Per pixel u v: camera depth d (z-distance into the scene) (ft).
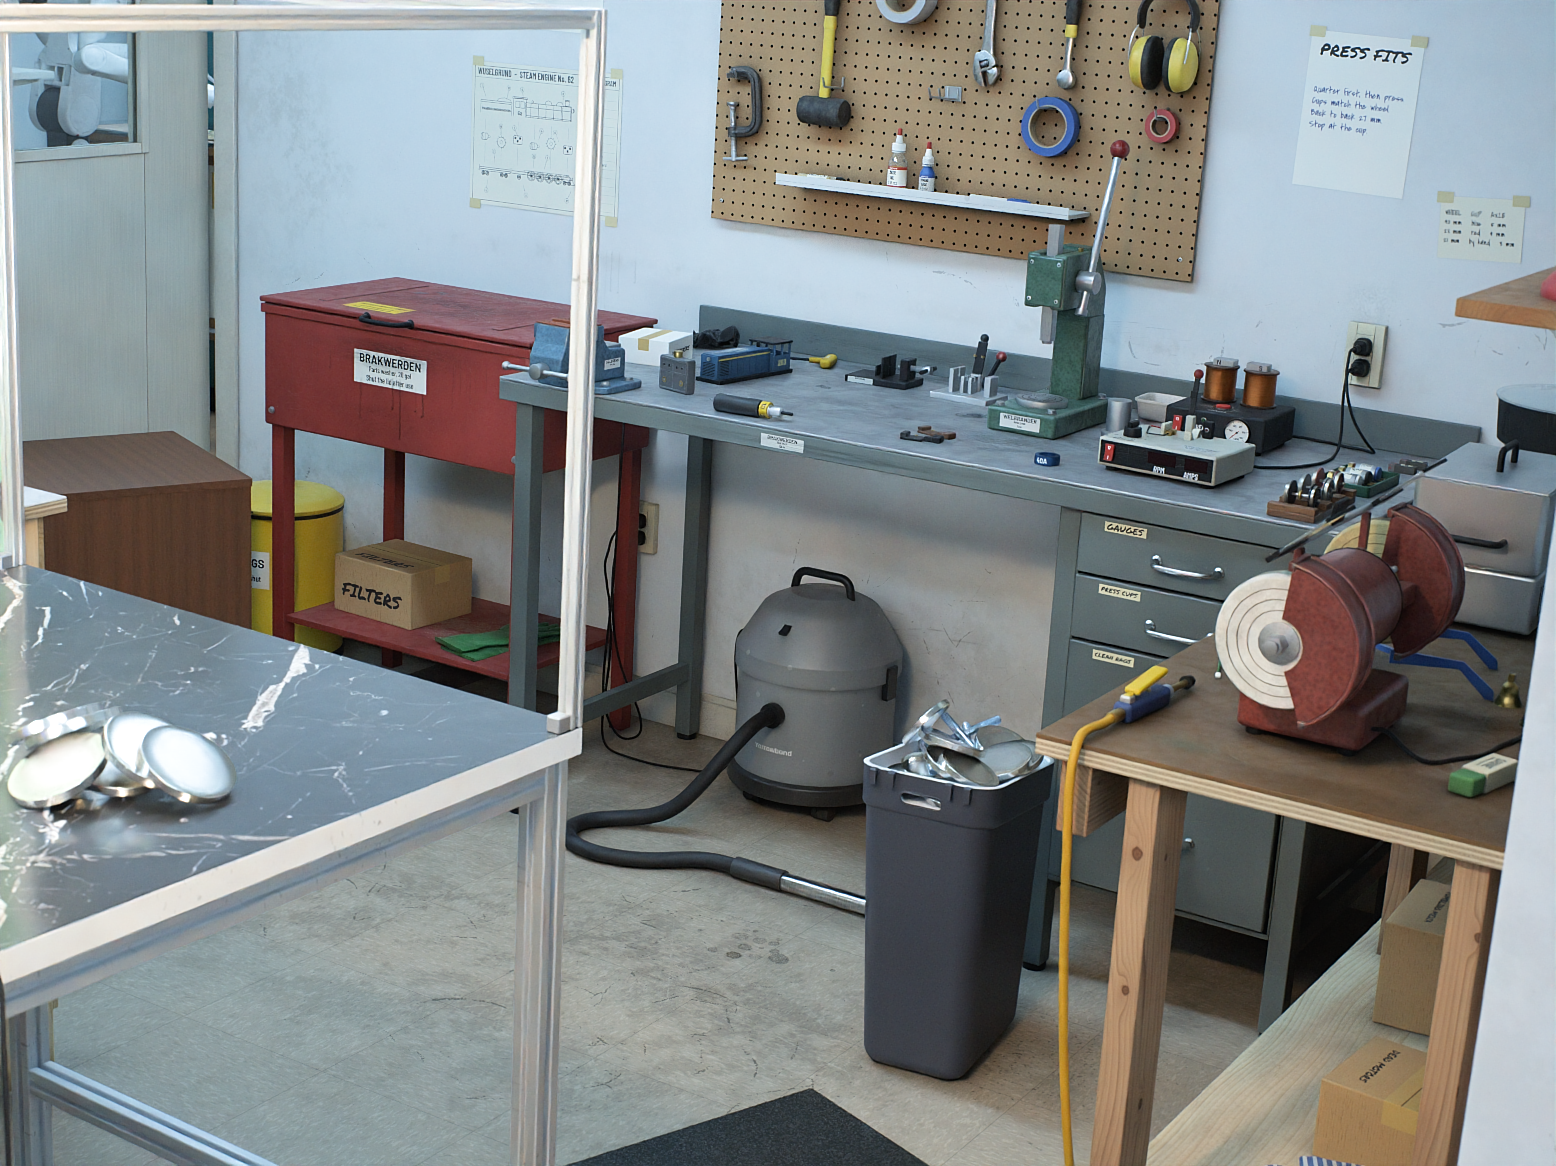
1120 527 12.762
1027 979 13.581
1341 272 14.132
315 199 18.464
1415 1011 11.136
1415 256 13.870
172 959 13.195
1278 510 12.282
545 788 8.301
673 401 14.372
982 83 14.991
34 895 6.678
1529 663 9.945
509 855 14.942
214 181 18.935
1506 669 9.840
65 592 9.583
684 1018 12.851
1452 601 9.085
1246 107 14.247
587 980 13.244
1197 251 14.601
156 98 18.296
